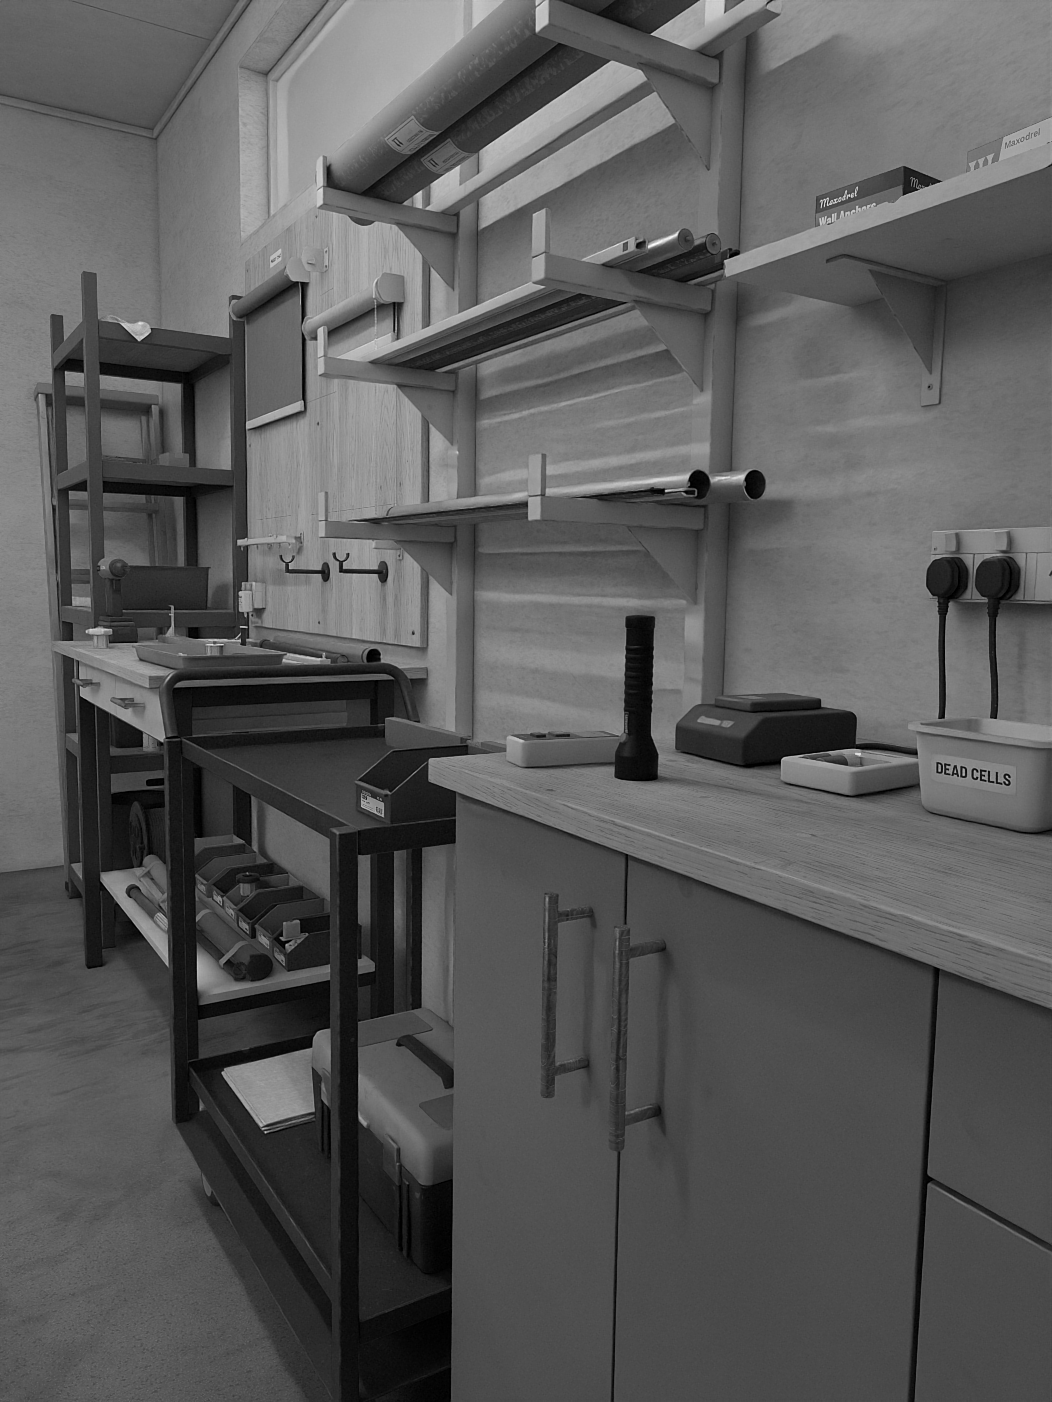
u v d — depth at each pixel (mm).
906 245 1011
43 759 3886
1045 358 1036
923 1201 600
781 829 768
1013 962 520
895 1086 609
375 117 1647
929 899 600
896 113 1169
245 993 2122
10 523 3750
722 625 1432
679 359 1370
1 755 3810
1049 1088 528
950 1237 582
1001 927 552
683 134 1464
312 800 1424
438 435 2117
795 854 697
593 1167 874
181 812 1801
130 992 2755
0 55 3323
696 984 753
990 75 1072
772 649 1365
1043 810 759
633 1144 826
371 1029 1645
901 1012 603
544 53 1351
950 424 1129
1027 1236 545
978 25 1081
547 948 839
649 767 950
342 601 2529
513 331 1666
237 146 3098
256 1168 1536
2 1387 1407
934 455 1148
